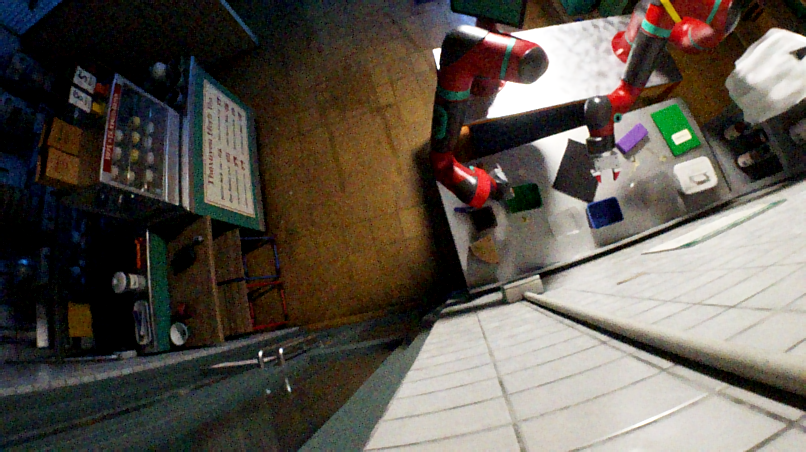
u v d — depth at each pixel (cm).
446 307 106.6
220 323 146.8
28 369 94.6
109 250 232.6
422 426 20.0
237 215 197.8
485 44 71.3
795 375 7.8
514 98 138.2
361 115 250.5
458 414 20.6
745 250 33.1
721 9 63.2
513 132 198.1
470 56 73.2
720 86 202.2
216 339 143.3
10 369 94.8
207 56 287.6
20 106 167.9
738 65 94.0
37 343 150.3
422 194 223.0
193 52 277.3
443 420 20.2
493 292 112.5
